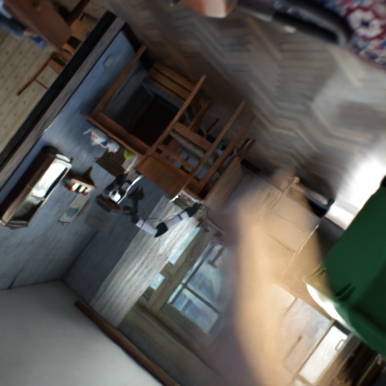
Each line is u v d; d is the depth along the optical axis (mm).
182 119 3750
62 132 3021
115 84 3041
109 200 4592
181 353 4484
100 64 2901
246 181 4489
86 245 4882
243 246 85
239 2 1500
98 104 3041
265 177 4610
